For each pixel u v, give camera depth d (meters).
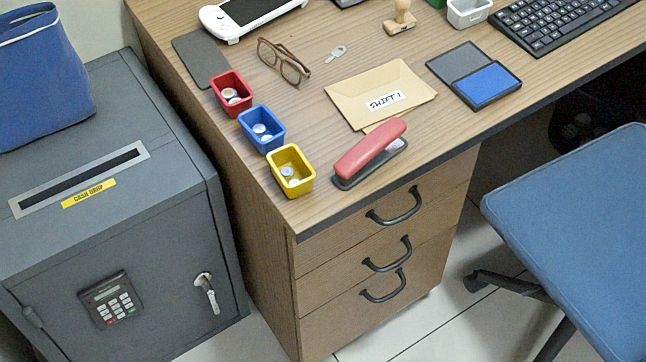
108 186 1.194
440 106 1.145
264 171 1.063
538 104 1.162
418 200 1.164
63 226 1.144
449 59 1.212
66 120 1.253
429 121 1.124
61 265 1.143
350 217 1.124
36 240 1.127
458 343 1.659
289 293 1.258
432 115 1.133
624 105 1.754
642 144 1.453
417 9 1.301
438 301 1.729
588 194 1.372
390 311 1.601
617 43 1.239
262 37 1.210
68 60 1.167
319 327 1.403
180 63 1.214
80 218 1.153
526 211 1.346
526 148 2.037
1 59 1.094
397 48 1.234
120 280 1.250
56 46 1.135
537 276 1.282
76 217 1.155
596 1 1.288
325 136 1.106
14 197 1.180
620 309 1.214
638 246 1.305
